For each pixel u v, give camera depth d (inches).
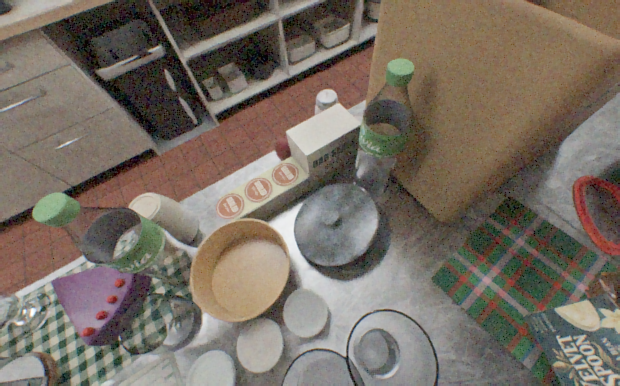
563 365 11.27
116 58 63.91
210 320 15.38
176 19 64.12
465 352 13.52
